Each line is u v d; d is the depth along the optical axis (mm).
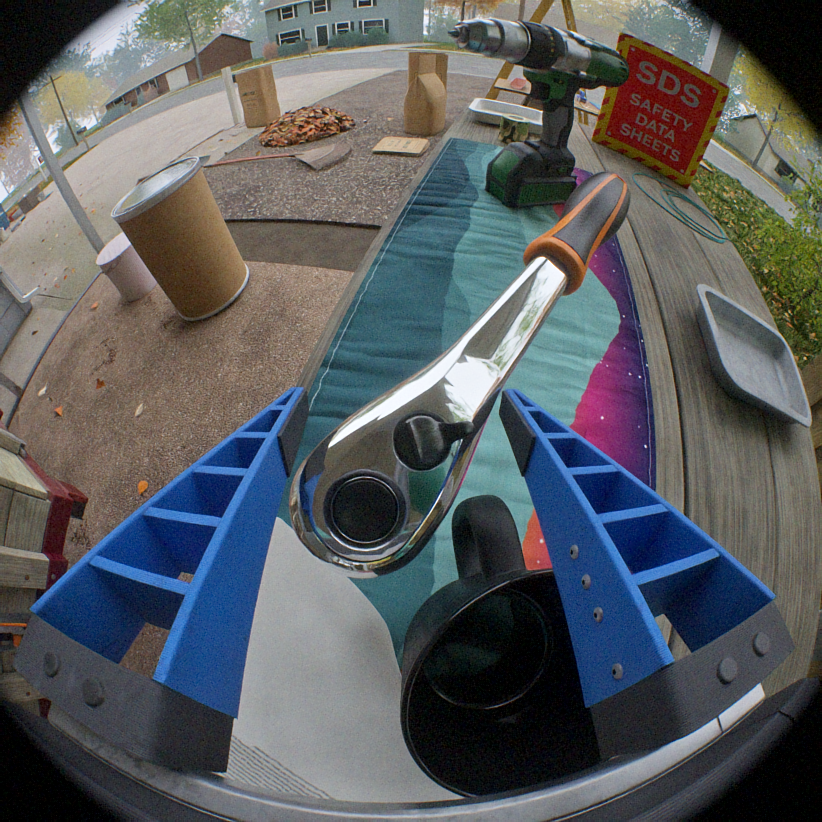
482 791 59
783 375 233
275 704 135
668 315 268
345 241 1651
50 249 2099
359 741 127
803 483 181
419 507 91
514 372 231
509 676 141
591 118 3670
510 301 111
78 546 890
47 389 1233
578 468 69
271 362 1268
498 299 113
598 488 70
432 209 323
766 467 194
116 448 1094
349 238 1663
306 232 1704
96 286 1604
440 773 64
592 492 71
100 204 2418
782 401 223
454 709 131
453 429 94
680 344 251
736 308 247
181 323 1381
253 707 132
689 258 325
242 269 1404
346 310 256
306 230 1713
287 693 139
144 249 962
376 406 96
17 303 1423
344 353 237
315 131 2363
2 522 328
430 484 93
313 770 114
